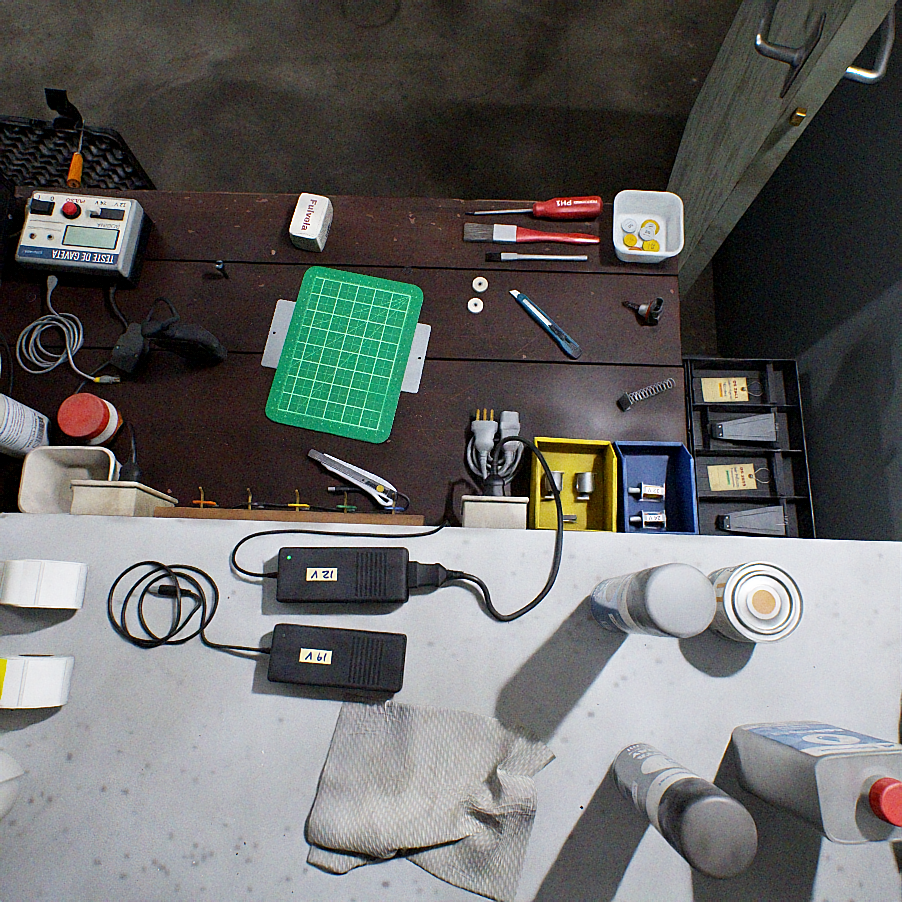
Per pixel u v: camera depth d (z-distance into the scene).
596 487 0.924
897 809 0.496
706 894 0.648
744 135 1.062
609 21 2.096
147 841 0.658
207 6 2.109
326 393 0.954
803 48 0.838
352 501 0.922
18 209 1.025
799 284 1.406
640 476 0.928
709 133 1.454
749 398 1.383
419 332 0.977
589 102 2.028
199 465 0.934
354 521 0.747
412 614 0.708
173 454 0.937
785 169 1.483
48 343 0.975
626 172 1.973
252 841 0.658
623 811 0.664
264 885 0.649
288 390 0.955
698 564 0.720
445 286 0.995
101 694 0.689
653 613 0.508
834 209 1.281
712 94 1.620
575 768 0.673
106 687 0.691
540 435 0.944
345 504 0.789
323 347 0.970
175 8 2.107
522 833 0.657
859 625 0.705
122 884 0.649
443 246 1.010
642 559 0.721
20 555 0.721
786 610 0.639
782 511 1.281
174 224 1.019
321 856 0.651
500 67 2.057
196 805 0.665
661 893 0.648
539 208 1.001
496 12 2.103
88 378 0.954
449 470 0.932
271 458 0.936
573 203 0.993
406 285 0.992
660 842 0.658
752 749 0.634
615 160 1.982
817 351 1.327
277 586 0.683
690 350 1.846
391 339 0.973
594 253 1.008
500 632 0.703
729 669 0.695
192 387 0.959
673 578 0.514
